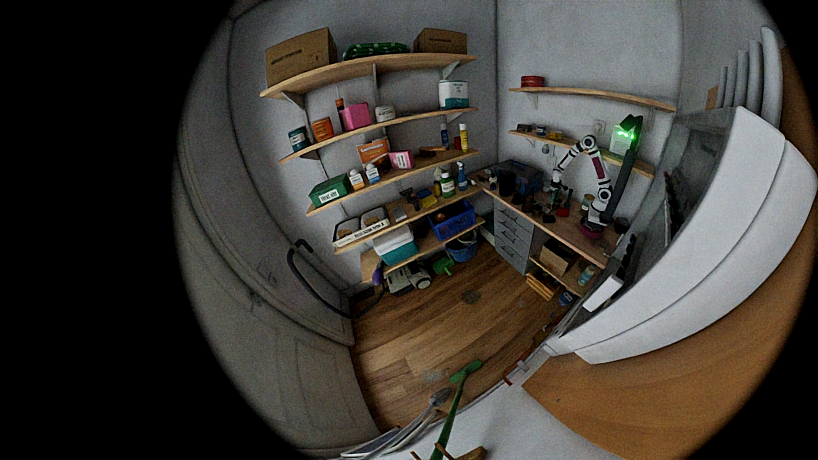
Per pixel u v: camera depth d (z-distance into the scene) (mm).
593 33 600
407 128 1067
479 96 1342
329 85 561
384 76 783
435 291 1370
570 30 687
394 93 886
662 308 64
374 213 960
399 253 1084
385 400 425
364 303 1115
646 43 417
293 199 608
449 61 829
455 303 1279
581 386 116
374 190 1069
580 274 1081
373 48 487
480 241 1967
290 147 510
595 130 890
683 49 277
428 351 872
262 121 288
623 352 97
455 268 1621
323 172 733
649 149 665
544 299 1299
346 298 1067
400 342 889
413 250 1168
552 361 338
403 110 986
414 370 712
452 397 576
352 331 827
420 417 251
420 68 880
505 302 1299
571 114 986
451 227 1352
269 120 330
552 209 1131
